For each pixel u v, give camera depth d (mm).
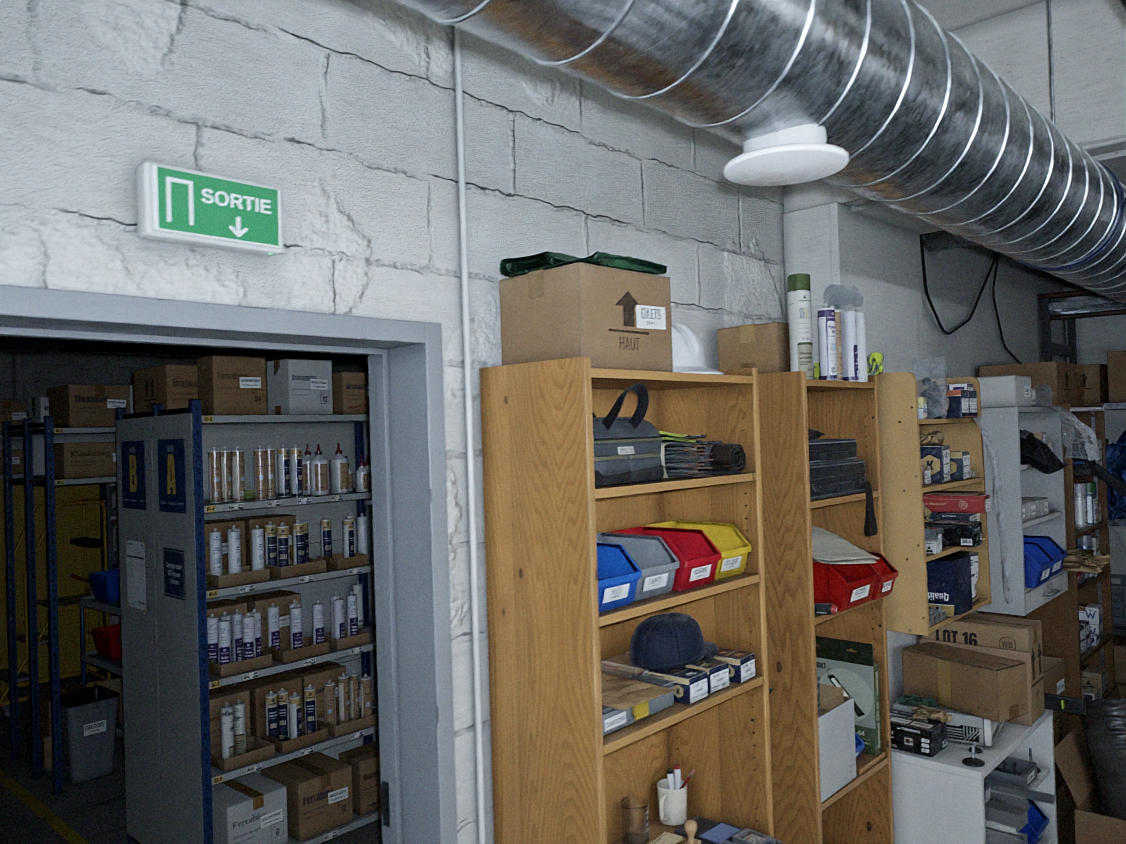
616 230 2323
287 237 1616
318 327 1649
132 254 1412
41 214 1317
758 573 2192
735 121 985
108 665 5182
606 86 895
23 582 6528
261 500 3667
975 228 1573
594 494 1733
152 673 3728
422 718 1861
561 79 2182
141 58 1433
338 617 3924
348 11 1729
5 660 6427
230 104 1543
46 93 1327
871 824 2754
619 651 2249
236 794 3655
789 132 1023
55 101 1336
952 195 1370
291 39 1635
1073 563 3549
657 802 2345
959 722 2799
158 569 3670
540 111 2123
